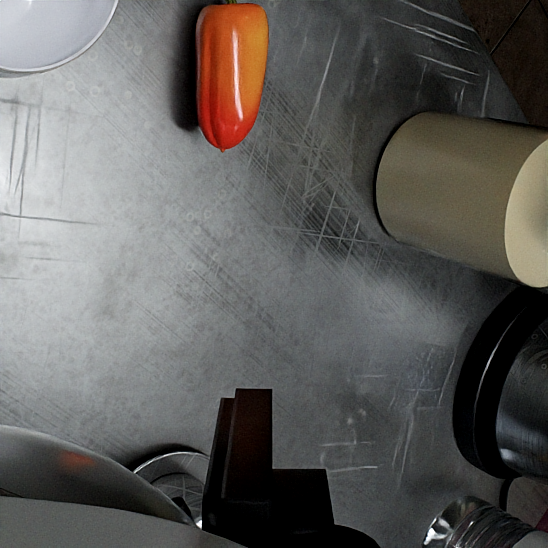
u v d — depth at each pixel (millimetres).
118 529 50
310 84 526
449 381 680
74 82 439
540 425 637
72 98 440
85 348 483
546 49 1969
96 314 482
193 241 507
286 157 530
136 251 486
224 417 110
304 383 588
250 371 558
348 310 594
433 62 581
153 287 499
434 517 720
